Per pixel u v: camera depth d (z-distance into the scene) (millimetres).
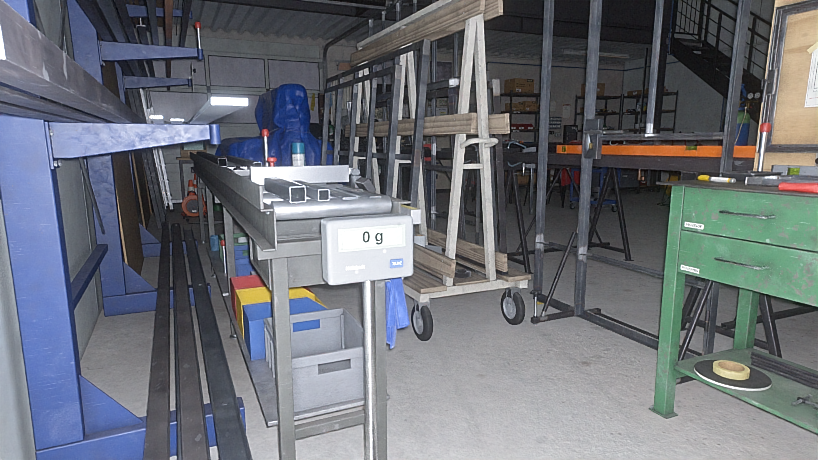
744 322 2109
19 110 928
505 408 2030
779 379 1844
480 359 2481
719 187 1653
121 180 3539
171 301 3252
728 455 1741
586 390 2177
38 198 1475
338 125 4211
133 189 4461
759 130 2039
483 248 2906
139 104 5896
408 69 3314
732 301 3376
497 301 3374
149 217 7066
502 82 10983
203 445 1343
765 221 1585
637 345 2653
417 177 2950
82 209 2875
